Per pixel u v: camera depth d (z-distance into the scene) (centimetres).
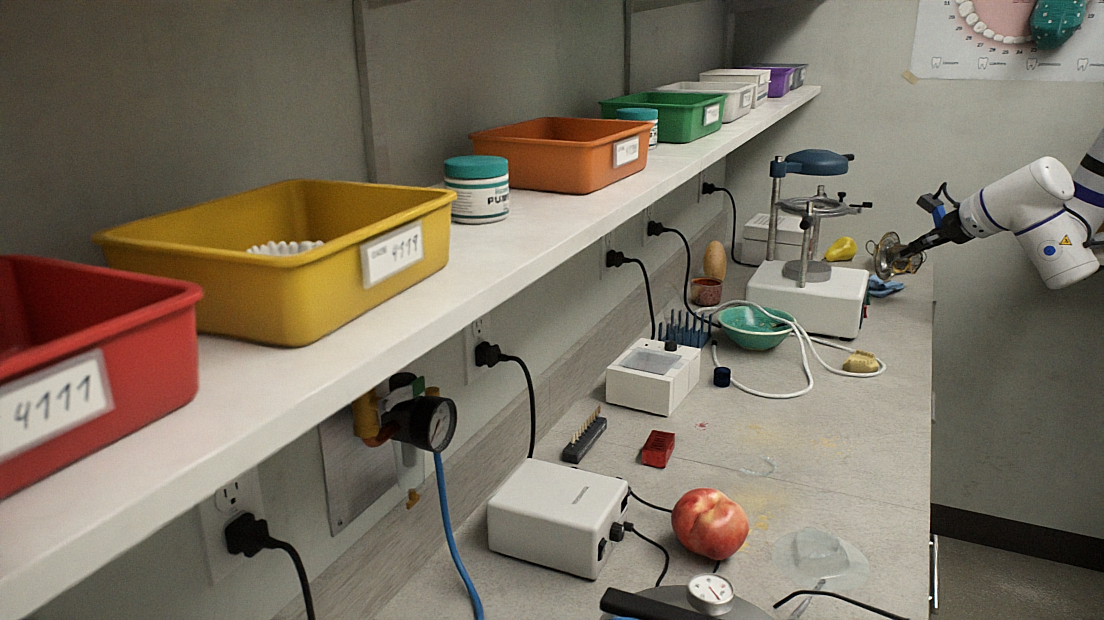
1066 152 199.2
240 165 66.0
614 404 140.9
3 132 48.6
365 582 88.3
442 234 58.1
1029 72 197.1
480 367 109.2
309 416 40.3
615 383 138.6
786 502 112.1
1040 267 160.9
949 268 219.3
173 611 66.0
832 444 127.2
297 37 70.0
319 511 82.0
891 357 159.5
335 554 85.5
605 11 134.2
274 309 44.4
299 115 71.5
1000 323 218.3
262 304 44.6
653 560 100.4
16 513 30.5
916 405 139.8
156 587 64.1
